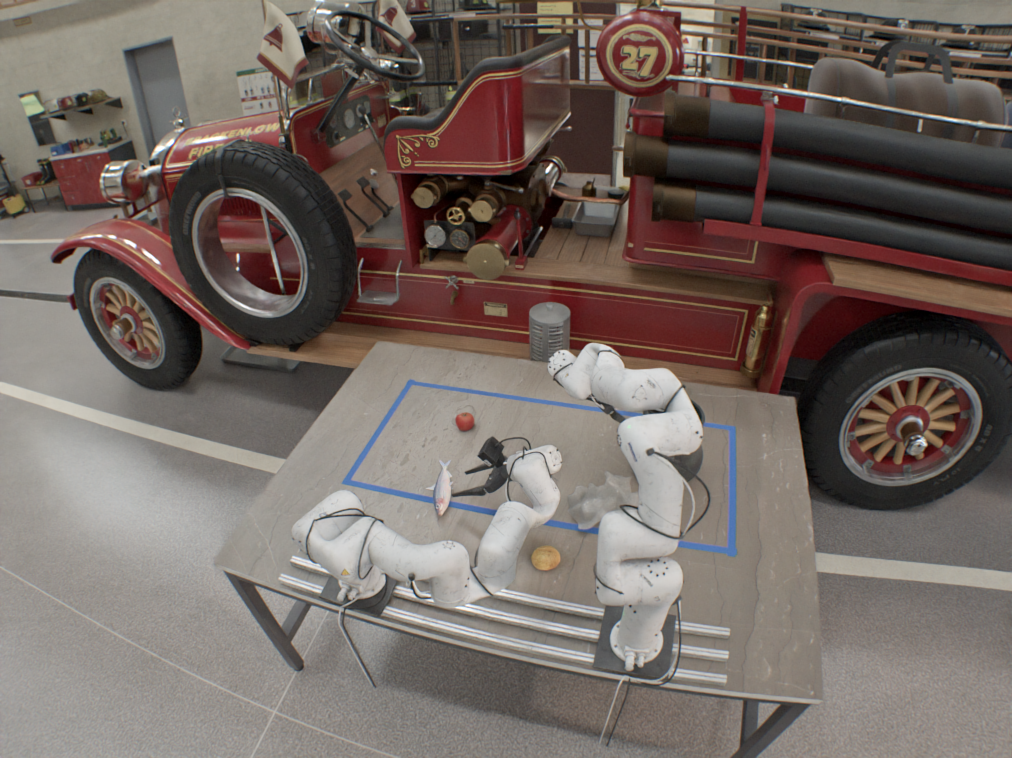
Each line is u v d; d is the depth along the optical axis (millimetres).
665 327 2465
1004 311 1603
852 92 1725
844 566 2178
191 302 2778
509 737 1756
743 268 2176
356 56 2086
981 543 2148
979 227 1613
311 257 2376
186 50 5744
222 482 2770
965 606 1916
